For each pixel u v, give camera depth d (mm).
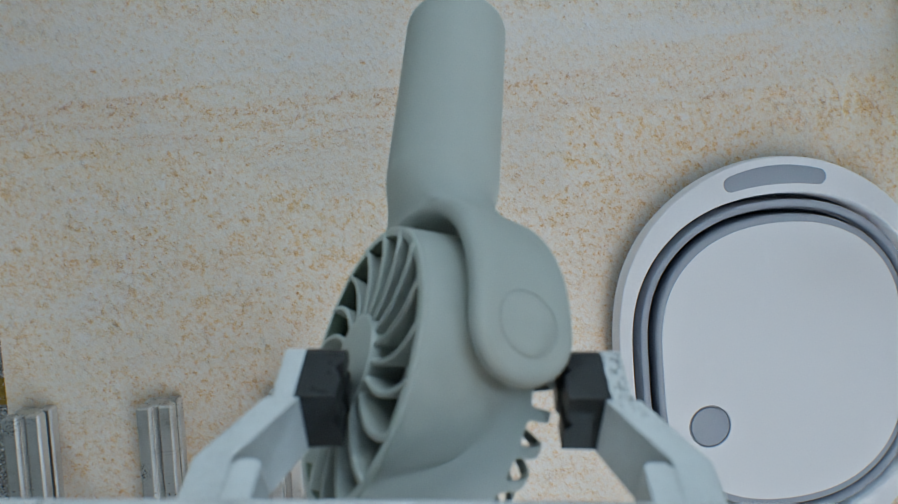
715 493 118
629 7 582
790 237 578
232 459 124
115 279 561
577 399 139
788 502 600
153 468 548
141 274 563
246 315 574
